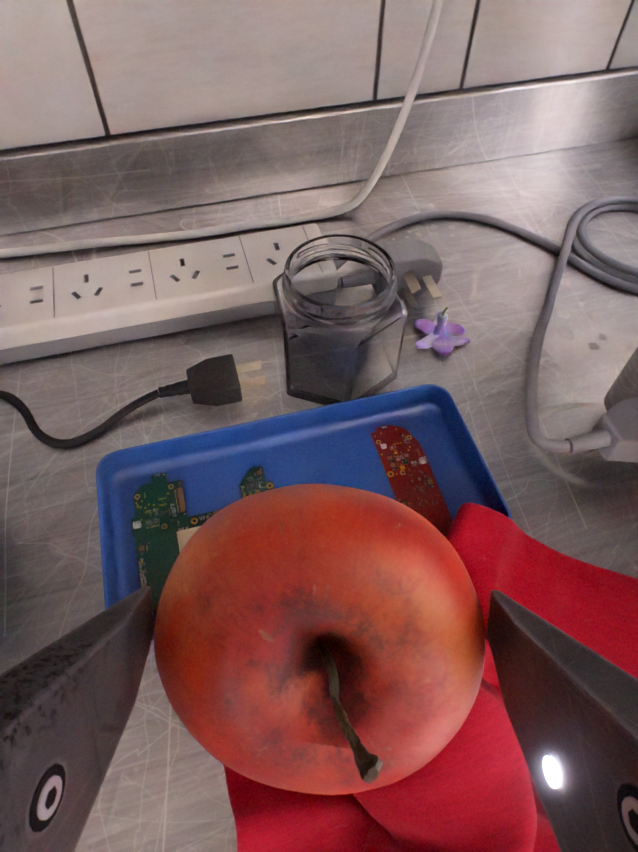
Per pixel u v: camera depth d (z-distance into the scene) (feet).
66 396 1.196
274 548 0.350
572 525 1.041
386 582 0.344
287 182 1.576
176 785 0.812
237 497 1.060
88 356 1.258
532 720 0.327
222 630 0.342
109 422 1.137
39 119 1.313
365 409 1.135
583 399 1.201
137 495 1.057
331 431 1.141
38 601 0.957
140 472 1.084
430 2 1.335
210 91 1.362
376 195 1.595
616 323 1.325
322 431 1.139
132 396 1.198
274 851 0.746
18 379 1.221
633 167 1.680
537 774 0.324
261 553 0.350
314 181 1.595
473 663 0.366
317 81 1.409
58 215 1.479
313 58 1.365
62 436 1.141
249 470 1.087
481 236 1.498
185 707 0.356
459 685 0.357
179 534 1.007
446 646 0.351
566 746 0.293
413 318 1.330
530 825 0.675
